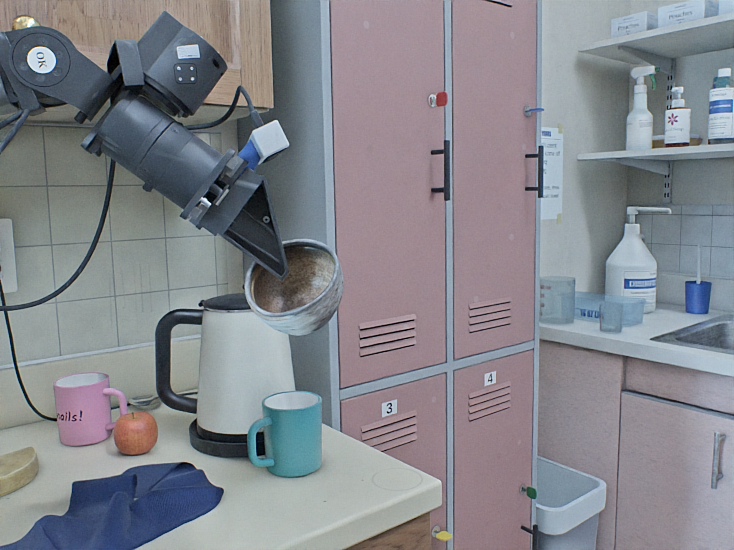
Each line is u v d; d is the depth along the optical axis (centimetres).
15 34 49.3
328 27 100.5
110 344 113.2
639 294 191.5
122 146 53.2
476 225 126.1
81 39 80.2
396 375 116.1
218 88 91.6
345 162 104.8
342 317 107.0
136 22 83.7
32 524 71.7
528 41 131.6
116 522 67.2
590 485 165.6
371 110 107.3
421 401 120.5
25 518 73.1
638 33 174.9
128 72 52.4
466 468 130.3
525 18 130.4
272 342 92.4
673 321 181.4
